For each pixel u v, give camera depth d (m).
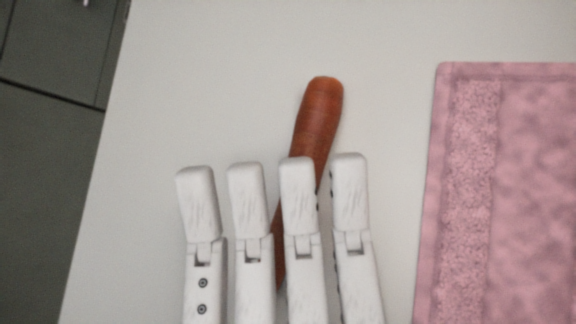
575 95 0.171
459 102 0.188
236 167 0.116
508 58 0.186
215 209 0.122
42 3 0.586
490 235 0.175
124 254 0.252
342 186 0.115
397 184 0.196
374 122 0.205
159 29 0.269
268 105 0.229
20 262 0.619
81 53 0.671
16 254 0.610
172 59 0.261
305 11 0.229
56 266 0.691
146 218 0.250
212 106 0.244
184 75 0.255
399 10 0.209
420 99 0.198
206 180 0.117
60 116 0.649
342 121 0.212
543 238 0.168
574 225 0.164
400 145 0.199
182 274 0.234
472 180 0.181
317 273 0.117
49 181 0.648
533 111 0.176
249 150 0.230
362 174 0.114
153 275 0.242
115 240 0.257
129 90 0.271
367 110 0.207
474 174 0.181
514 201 0.173
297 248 0.123
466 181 0.182
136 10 0.279
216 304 0.116
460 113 0.187
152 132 0.258
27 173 0.607
